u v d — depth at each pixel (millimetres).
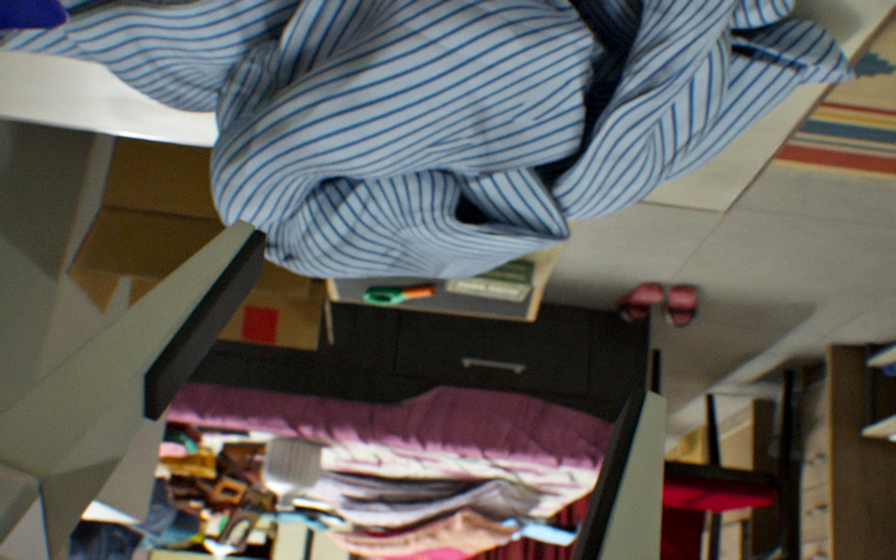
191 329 149
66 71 697
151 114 743
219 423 3244
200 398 3231
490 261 559
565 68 471
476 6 459
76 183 1725
